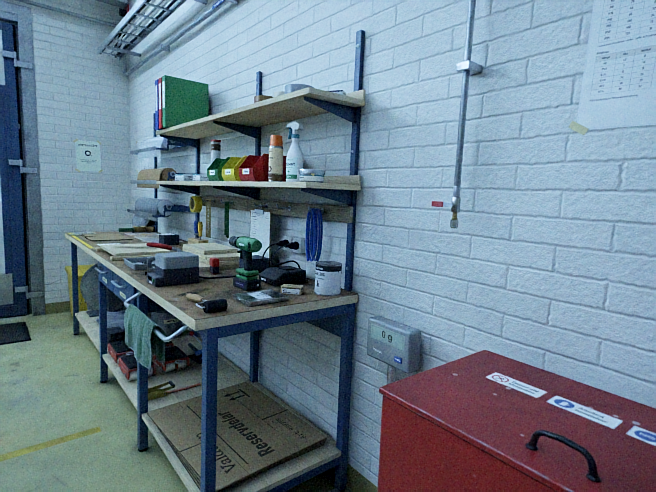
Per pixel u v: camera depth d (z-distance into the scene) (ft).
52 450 6.897
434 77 4.770
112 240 10.458
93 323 11.186
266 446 5.912
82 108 13.916
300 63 6.768
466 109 4.299
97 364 10.204
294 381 7.296
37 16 12.946
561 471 2.325
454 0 4.535
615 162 3.440
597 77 3.515
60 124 13.595
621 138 3.403
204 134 9.164
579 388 3.374
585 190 3.617
